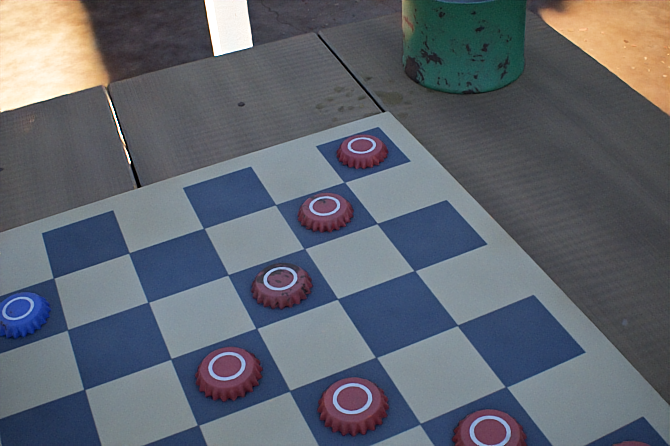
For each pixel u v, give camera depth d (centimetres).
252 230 45.1
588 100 54.8
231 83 59.8
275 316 40.1
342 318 39.6
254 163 49.8
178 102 58.4
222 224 45.7
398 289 40.8
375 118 52.6
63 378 37.9
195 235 45.1
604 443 33.0
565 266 42.9
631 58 203.3
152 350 38.9
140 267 43.5
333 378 36.9
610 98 54.8
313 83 58.9
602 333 39.2
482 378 36.2
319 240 44.1
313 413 35.5
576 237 44.5
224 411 35.9
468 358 37.1
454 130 53.1
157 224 46.1
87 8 250.4
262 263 43.0
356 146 49.3
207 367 37.1
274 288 40.7
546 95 55.6
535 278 40.7
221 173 49.3
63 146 55.1
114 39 231.9
